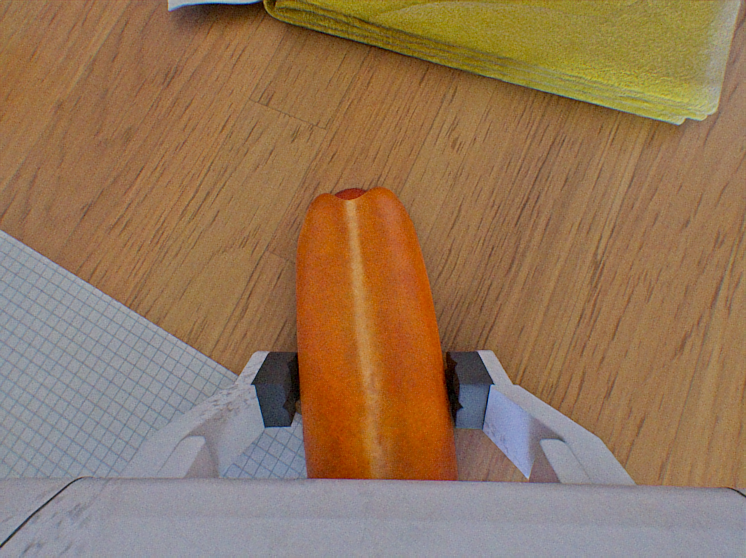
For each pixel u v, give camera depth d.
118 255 0.123
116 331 0.117
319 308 0.084
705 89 0.107
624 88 0.110
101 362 0.116
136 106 0.135
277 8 0.130
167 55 0.138
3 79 0.141
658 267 0.109
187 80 0.135
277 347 0.113
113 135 0.133
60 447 0.111
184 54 0.138
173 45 0.139
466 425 0.085
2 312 0.121
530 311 0.109
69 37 0.143
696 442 0.099
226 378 0.112
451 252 0.115
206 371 0.112
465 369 0.084
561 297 0.109
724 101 0.118
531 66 0.116
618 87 0.111
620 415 0.102
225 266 0.119
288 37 0.136
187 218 0.124
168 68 0.137
